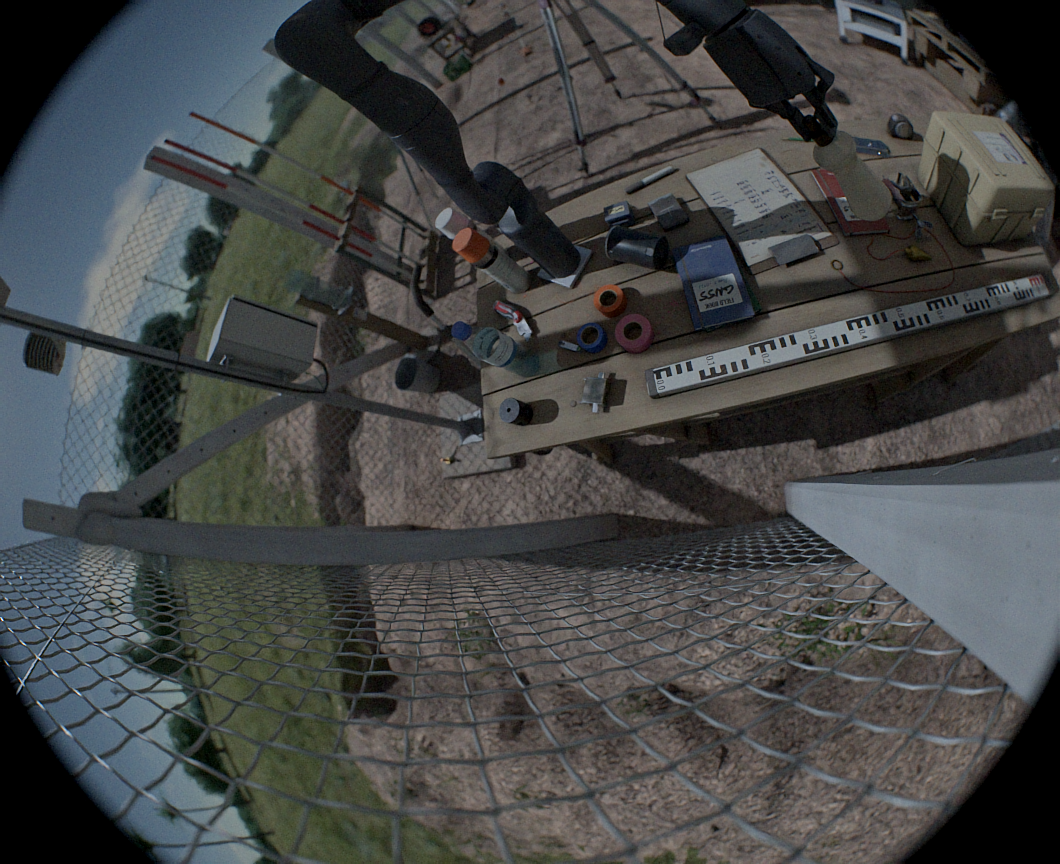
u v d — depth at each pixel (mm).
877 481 317
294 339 983
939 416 726
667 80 1569
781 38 136
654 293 681
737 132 1299
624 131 1701
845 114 908
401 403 2329
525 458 1720
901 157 342
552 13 857
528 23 2818
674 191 680
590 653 320
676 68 1538
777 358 511
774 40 140
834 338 453
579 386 744
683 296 645
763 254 554
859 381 752
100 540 578
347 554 1020
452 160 429
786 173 525
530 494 1673
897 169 356
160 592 17911
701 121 1421
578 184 1822
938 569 129
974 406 612
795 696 147
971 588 81
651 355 667
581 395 738
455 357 2104
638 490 1399
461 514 1885
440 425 1672
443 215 754
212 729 112
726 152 611
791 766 86
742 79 217
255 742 120
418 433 2180
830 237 474
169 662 16384
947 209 270
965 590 87
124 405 22185
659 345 661
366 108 303
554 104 2096
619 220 717
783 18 1002
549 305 819
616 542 1409
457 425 1756
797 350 491
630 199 741
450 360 2124
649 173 721
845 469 954
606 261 753
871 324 411
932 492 156
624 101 1737
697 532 1179
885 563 237
